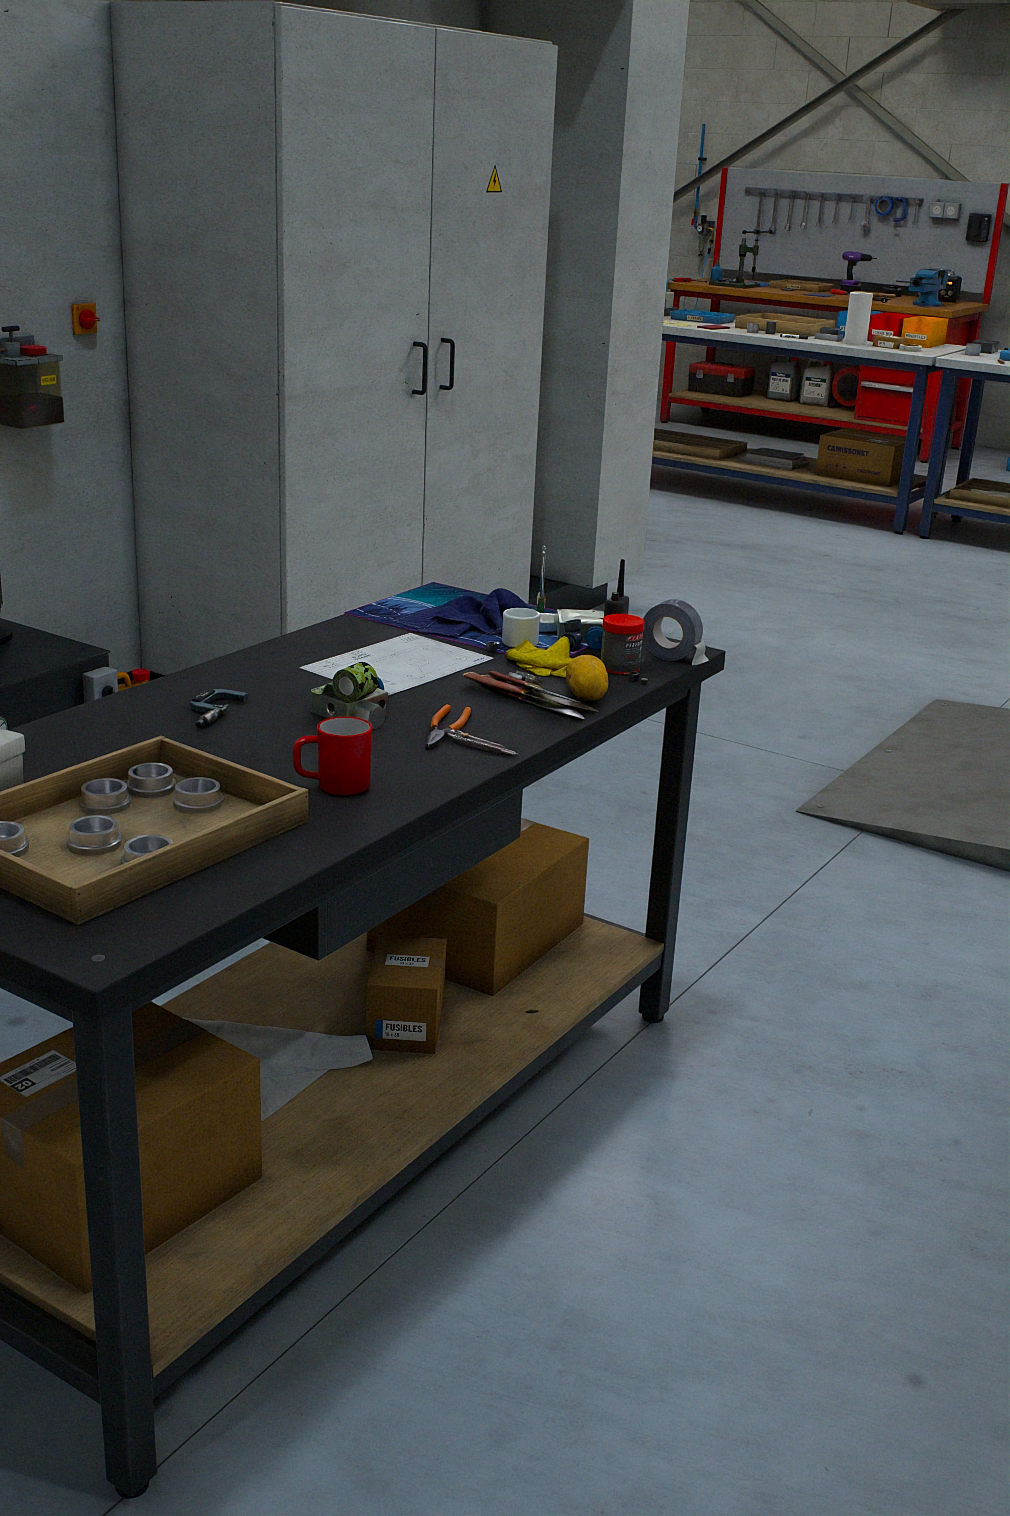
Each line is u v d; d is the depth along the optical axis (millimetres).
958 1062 3122
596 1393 2252
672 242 10630
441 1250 2524
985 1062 3127
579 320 5475
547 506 5783
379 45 4043
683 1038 3158
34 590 4281
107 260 4210
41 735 2370
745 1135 2858
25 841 1989
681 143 10383
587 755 4587
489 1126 2846
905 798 4323
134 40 3993
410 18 5015
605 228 5313
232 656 2764
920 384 7180
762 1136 2857
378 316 4317
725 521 7543
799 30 9731
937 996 3364
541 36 5233
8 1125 2109
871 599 6344
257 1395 2218
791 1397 2262
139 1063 2253
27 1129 2095
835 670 5451
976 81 9243
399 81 4146
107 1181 1833
